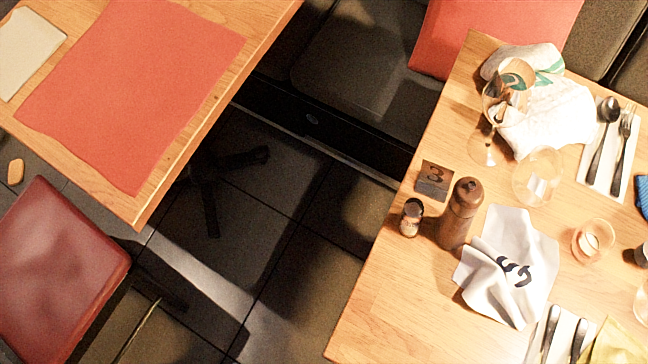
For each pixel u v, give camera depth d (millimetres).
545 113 826
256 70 1408
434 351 729
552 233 802
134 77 972
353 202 1660
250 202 1672
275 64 1357
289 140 1770
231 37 1005
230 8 1043
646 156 858
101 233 1145
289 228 1627
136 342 1476
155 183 866
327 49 1358
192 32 1017
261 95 1580
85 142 909
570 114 825
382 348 734
